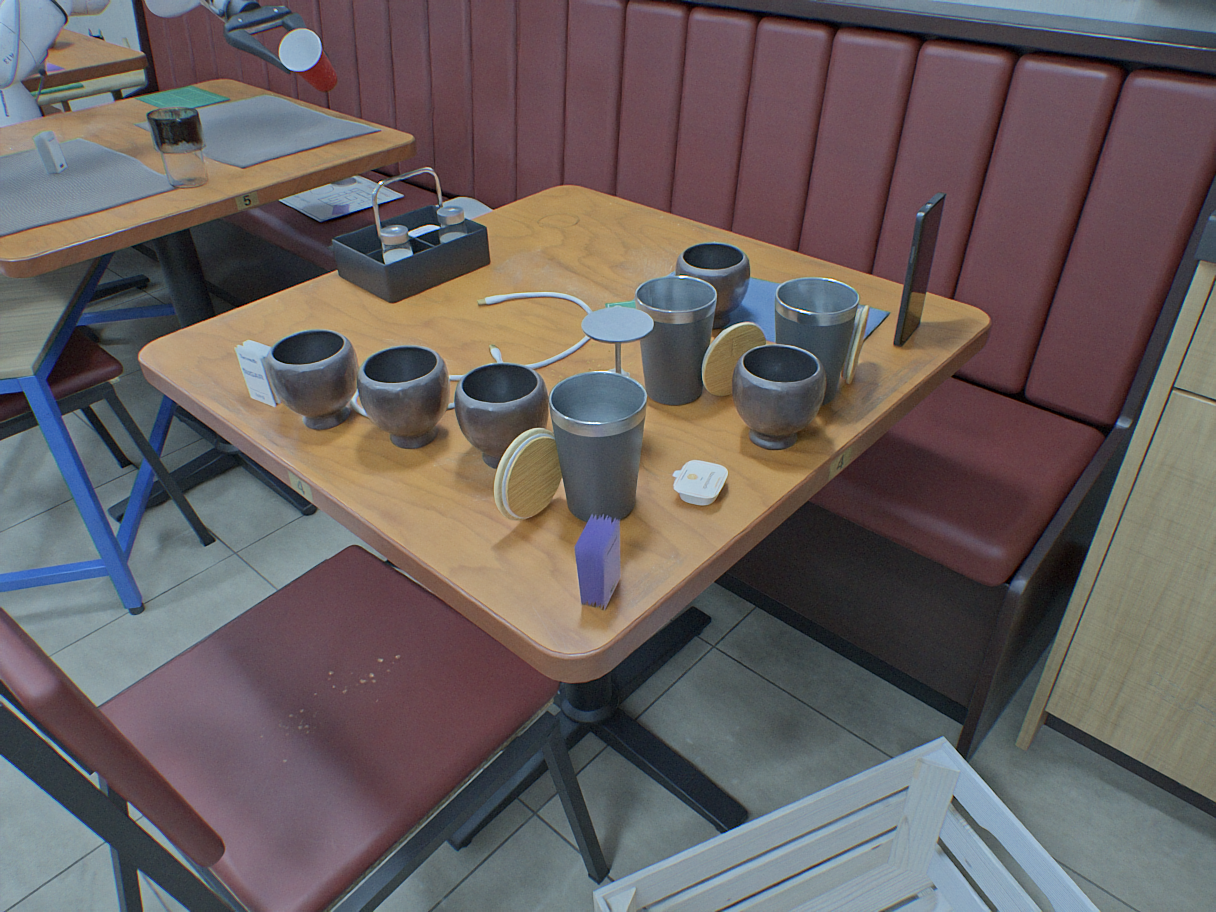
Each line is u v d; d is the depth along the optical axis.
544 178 2.099
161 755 0.984
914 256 0.999
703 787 1.410
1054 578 1.421
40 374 1.491
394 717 1.017
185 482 2.079
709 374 0.955
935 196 1.009
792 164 1.659
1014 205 1.425
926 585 1.387
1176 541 1.165
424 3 2.174
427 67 2.248
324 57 1.685
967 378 1.583
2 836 1.411
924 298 1.090
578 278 1.242
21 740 0.582
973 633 1.367
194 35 2.939
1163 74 1.244
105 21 3.630
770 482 0.868
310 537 1.967
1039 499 1.309
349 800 0.934
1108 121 1.315
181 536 1.979
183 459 2.211
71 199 1.529
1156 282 1.330
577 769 1.485
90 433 2.311
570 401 0.814
